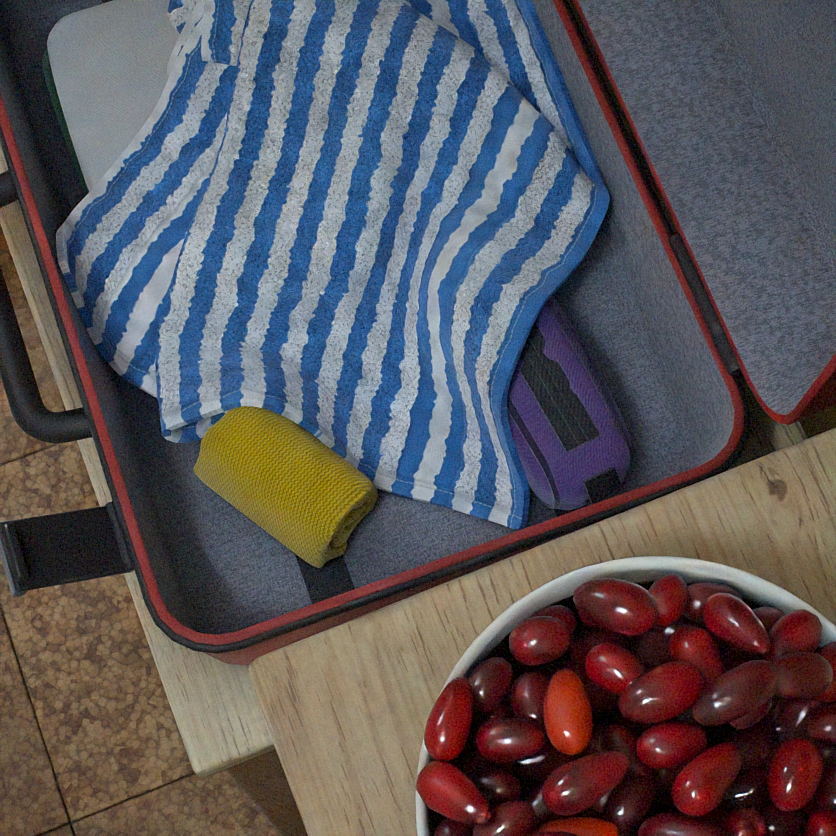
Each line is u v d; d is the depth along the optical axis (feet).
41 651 4.660
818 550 1.991
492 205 3.163
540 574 1.991
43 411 3.026
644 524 2.007
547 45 3.270
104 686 4.624
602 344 3.243
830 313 2.929
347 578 3.105
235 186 3.190
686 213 2.992
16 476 4.826
